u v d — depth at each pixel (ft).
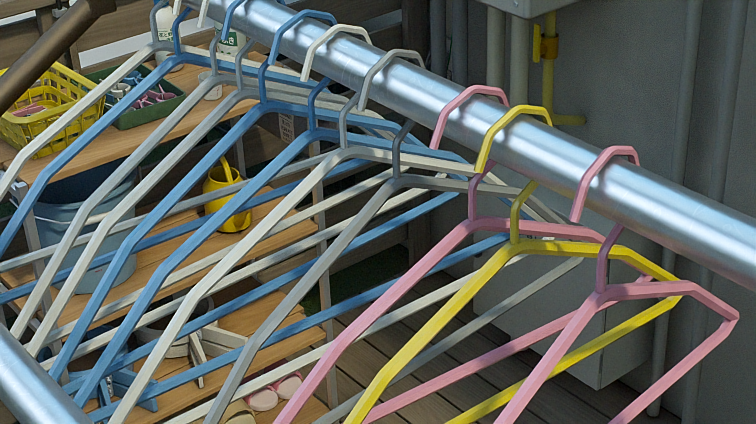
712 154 7.858
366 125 3.258
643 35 7.970
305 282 2.527
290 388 9.133
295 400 2.368
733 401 8.509
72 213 7.123
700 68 7.685
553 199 8.400
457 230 2.444
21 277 7.704
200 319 3.106
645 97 8.152
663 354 8.697
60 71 7.243
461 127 2.297
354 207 10.109
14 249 8.163
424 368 9.654
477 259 9.273
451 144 10.098
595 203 2.071
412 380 9.528
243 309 8.882
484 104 2.286
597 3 8.199
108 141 7.001
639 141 8.342
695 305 7.975
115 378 7.959
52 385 2.392
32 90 7.372
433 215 10.685
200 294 2.646
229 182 7.923
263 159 9.266
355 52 2.543
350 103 2.714
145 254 7.887
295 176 9.547
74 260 7.335
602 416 9.068
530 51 8.908
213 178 8.215
